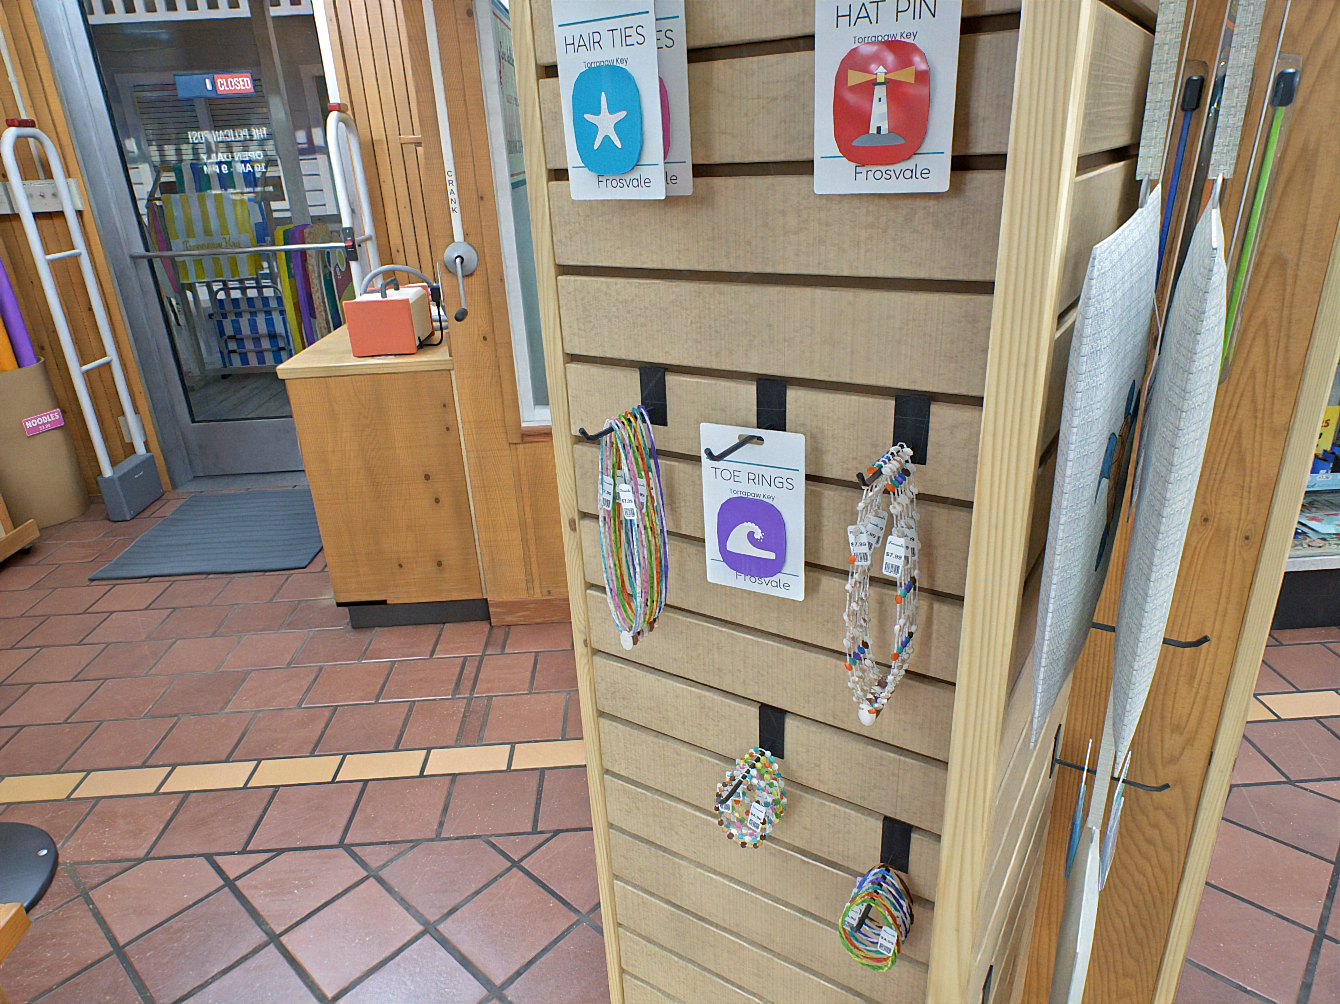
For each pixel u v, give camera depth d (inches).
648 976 40.65
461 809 74.57
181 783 79.43
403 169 133.46
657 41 22.92
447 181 83.63
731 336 26.31
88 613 110.99
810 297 24.49
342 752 82.58
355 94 129.23
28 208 121.24
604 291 28.28
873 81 20.15
